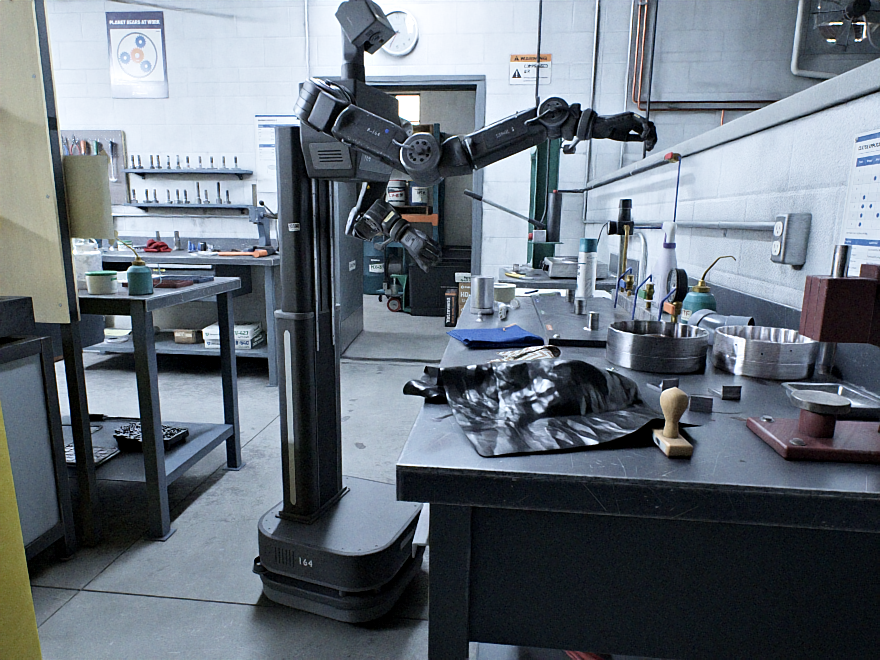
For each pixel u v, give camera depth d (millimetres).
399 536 1664
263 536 1665
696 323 1276
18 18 1689
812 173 1152
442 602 697
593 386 838
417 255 1537
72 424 1945
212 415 3368
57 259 1822
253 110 4336
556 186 3327
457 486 639
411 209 9165
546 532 692
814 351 1012
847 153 1037
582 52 4017
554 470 632
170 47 4313
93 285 1950
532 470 632
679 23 3918
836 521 601
